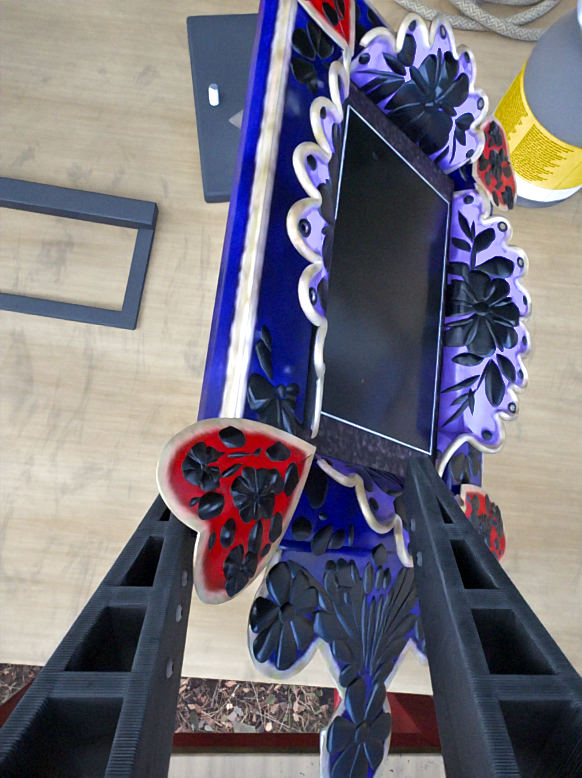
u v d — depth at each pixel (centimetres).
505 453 39.5
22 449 37.2
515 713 8.3
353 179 15.4
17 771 7.6
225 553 10.7
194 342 39.2
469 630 9.0
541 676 8.4
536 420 40.1
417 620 15.5
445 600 9.6
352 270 15.0
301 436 12.7
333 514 13.3
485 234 18.8
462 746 8.6
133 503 37.1
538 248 42.3
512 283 18.7
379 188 16.2
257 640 11.5
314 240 11.6
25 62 41.7
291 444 12.1
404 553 12.9
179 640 10.3
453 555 10.3
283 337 12.5
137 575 10.3
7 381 37.8
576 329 41.5
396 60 15.5
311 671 36.2
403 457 16.3
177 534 10.6
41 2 42.6
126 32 42.8
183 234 40.4
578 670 37.5
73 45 42.2
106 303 39.2
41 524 36.5
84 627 9.0
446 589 9.7
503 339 18.1
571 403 40.5
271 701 106.3
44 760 8.2
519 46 45.1
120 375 38.4
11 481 36.8
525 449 39.7
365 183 15.8
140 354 38.8
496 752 7.5
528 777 9.4
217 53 41.7
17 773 7.6
